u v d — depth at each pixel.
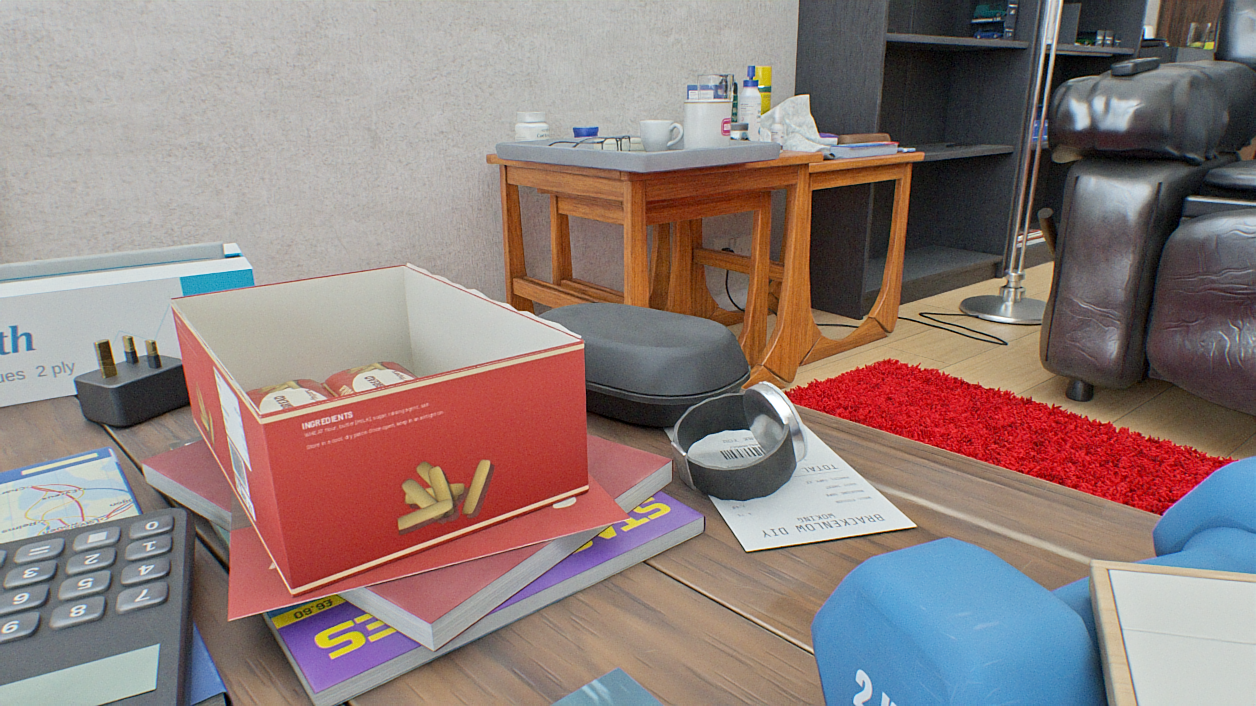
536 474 0.318
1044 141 2.716
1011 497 0.369
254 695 0.254
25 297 0.488
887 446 0.424
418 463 0.284
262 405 0.383
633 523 0.337
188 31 1.292
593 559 0.311
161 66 1.281
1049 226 1.612
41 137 1.207
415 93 1.553
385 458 0.276
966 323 2.156
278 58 1.386
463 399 0.289
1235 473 0.250
